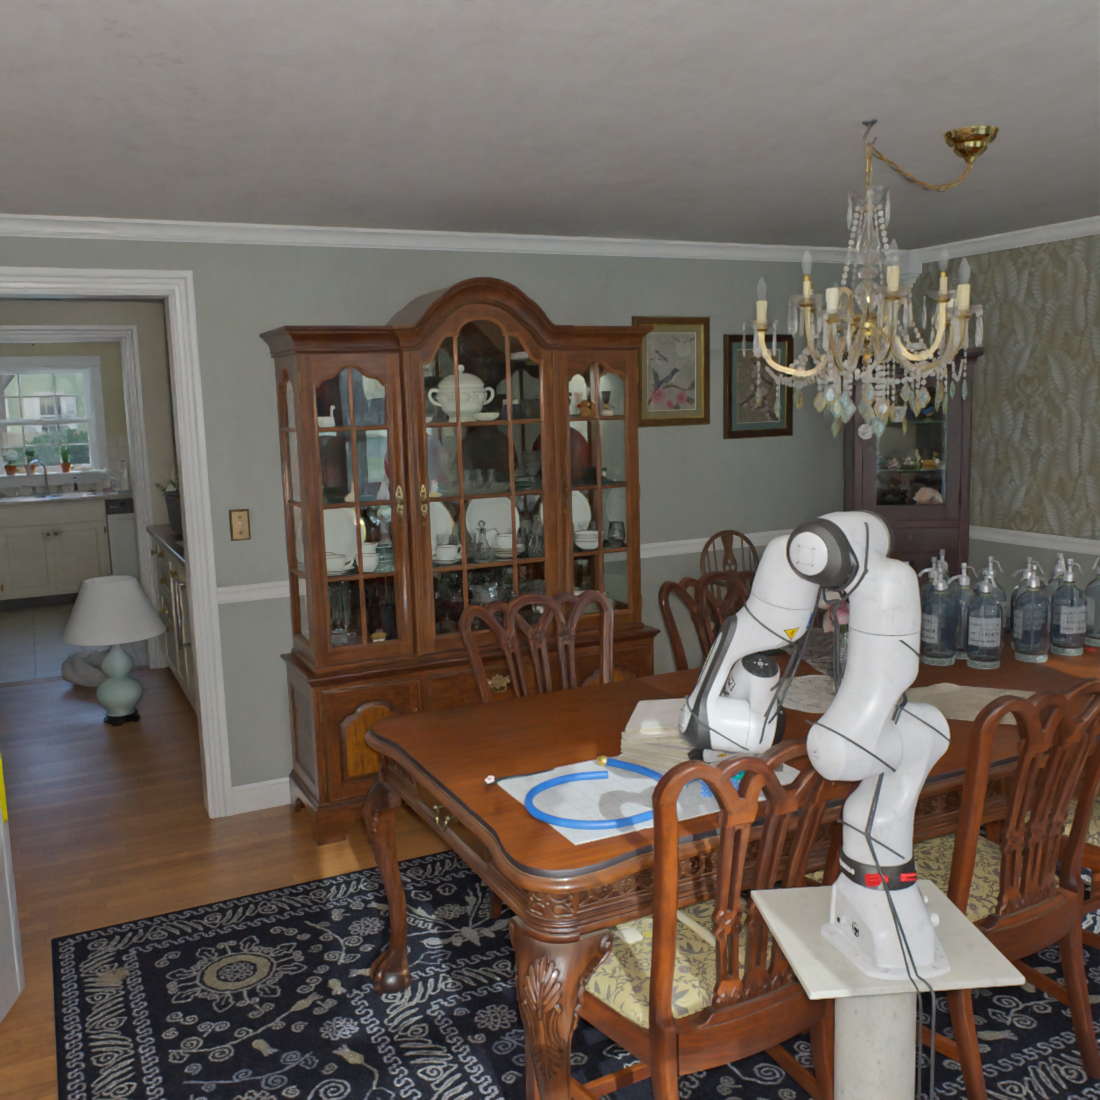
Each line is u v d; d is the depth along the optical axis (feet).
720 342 16.515
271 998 9.597
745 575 12.126
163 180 10.430
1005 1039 8.660
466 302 13.009
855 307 17.591
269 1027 9.151
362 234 13.807
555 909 6.395
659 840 6.099
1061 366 15.544
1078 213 14.303
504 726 9.061
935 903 6.179
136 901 11.610
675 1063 6.532
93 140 8.804
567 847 6.591
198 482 13.312
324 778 12.885
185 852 12.851
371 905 11.311
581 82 7.607
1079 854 8.134
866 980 5.400
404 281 14.219
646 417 16.034
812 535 5.476
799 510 17.565
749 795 6.113
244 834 13.335
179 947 10.557
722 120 8.799
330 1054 8.744
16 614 28.423
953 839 8.913
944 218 14.369
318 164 9.946
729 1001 6.642
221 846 12.993
